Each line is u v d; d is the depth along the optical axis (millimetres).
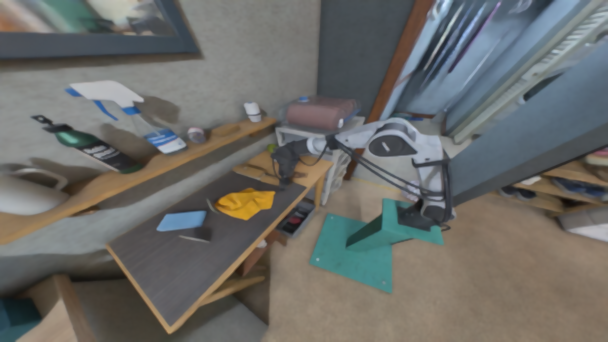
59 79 268
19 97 249
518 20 1663
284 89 726
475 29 1834
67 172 327
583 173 925
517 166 780
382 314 776
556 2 1396
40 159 293
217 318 603
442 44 2044
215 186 609
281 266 973
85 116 310
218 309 663
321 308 805
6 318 290
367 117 948
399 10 562
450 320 747
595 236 994
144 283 354
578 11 1132
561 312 751
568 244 994
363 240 712
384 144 240
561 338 686
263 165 711
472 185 1000
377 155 265
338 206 1324
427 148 234
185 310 313
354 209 1292
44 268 374
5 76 233
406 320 755
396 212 478
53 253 373
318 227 1176
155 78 362
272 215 486
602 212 948
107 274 501
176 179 526
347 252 1010
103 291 438
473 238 1053
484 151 1091
